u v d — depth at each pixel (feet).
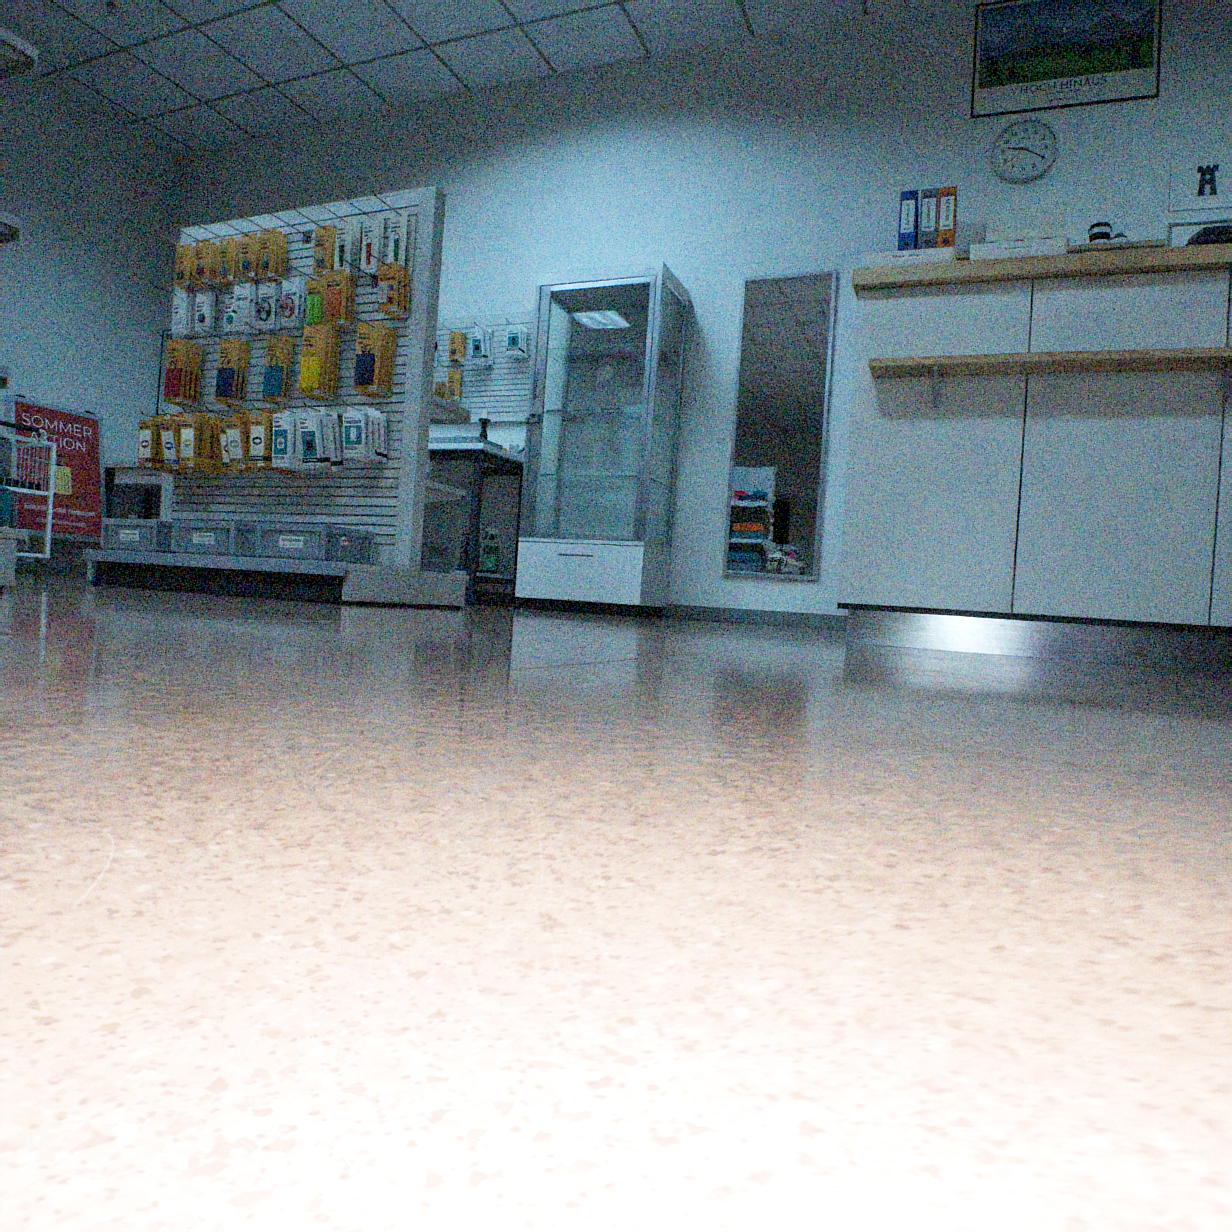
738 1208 0.265
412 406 9.483
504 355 16.397
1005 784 1.040
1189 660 6.056
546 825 0.714
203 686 1.451
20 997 0.360
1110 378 6.086
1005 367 6.177
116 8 14.738
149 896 0.489
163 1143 0.274
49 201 17.420
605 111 15.732
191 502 10.853
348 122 18.090
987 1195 0.276
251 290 10.238
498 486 16.529
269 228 10.400
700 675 2.466
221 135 19.118
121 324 19.225
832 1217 0.263
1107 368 5.999
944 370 6.372
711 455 14.880
